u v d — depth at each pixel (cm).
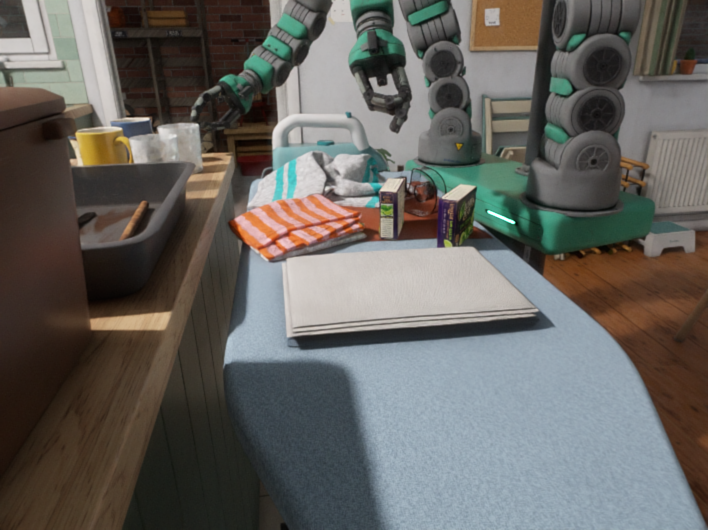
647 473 33.3
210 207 80.7
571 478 33.0
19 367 31.4
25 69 240.3
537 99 110.9
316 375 43.8
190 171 75.4
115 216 76.3
